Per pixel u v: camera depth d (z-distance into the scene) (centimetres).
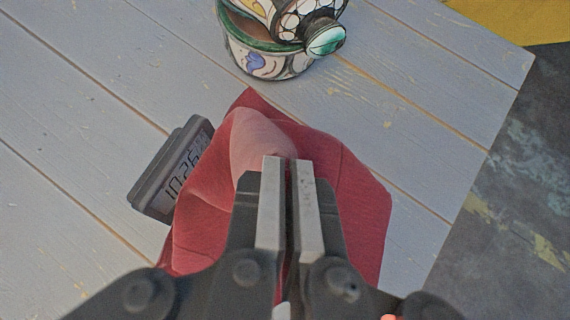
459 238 106.1
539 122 125.2
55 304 28.7
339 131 37.3
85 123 34.9
